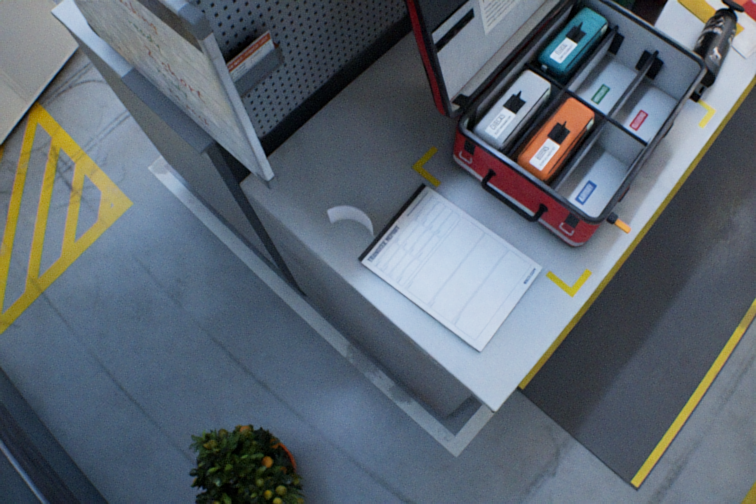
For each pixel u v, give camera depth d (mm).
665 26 1350
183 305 2056
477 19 1030
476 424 1916
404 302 1127
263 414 1931
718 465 1853
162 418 1925
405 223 1168
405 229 1163
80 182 2224
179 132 934
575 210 1020
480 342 1089
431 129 1250
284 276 2041
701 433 1890
